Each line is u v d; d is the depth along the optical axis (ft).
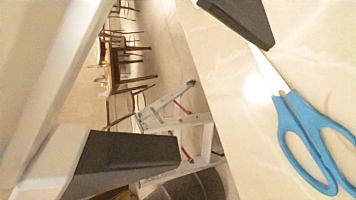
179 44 6.267
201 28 0.704
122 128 11.518
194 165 3.375
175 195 3.628
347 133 0.297
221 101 0.595
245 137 0.505
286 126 0.387
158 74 7.971
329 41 0.336
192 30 0.762
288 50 0.403
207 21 0.670
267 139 0.445
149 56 9.105
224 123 0.581
